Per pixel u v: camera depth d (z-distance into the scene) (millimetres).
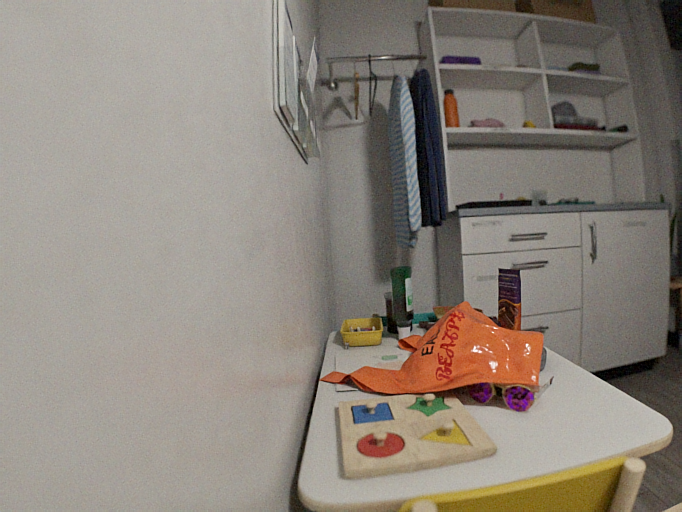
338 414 582
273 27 510
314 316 895
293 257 639
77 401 104
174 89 198
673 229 1654
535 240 1446
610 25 1826
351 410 581
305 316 735
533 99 1716
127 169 151
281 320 493
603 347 1484
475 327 706
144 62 160
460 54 1799
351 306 1858
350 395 657
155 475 144
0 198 78
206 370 227
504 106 1820
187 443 183
